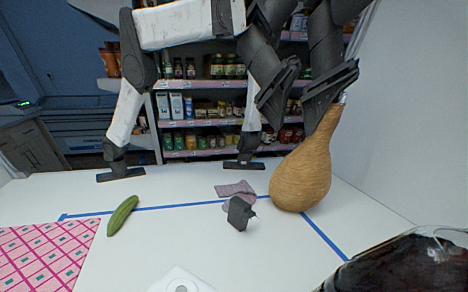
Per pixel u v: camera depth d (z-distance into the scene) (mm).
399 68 480
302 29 1163
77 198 577
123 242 434
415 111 460
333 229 474
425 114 443
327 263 391
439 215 442
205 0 322
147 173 716
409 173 488
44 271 366
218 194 586
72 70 2859
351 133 631
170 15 350
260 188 633
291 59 342
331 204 562
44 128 2041
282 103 392
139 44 384
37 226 469
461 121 390
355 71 304
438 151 429
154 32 371
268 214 521
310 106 374
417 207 481
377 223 494
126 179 677
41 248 413
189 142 1484
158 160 1538
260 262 392
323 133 390
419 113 453
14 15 2382
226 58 1270
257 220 500
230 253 411
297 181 443
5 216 505
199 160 1994
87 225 473
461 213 407
